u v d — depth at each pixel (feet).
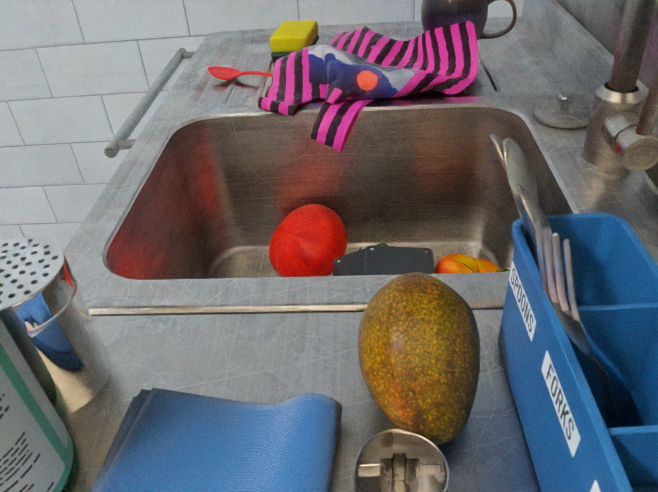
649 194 1.665
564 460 0.838
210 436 1.079
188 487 1.004
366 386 1.180
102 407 1.179
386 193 2.483
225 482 1.004
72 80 3.502
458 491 0.984
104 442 1.110
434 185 2.449
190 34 3.299
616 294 1.057
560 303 0.723
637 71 1.585
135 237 1.835
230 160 2.426
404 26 3.077
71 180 3.966
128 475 1.021
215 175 2.455
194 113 2.340
